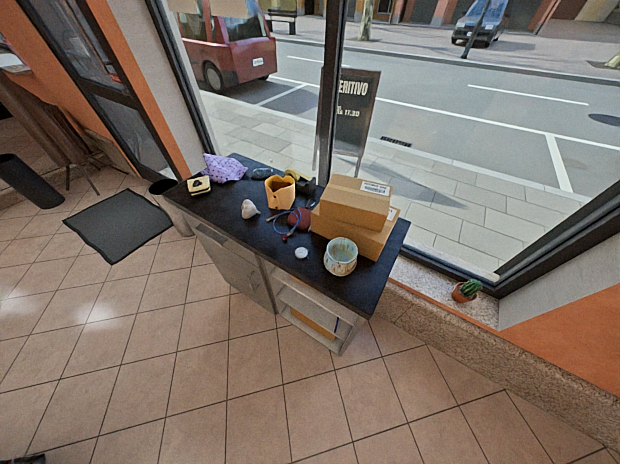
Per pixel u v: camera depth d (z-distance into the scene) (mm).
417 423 1062
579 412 965
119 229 1862
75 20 1032
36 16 1356
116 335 1302
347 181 637
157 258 1677
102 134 2130
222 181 860
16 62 2177
